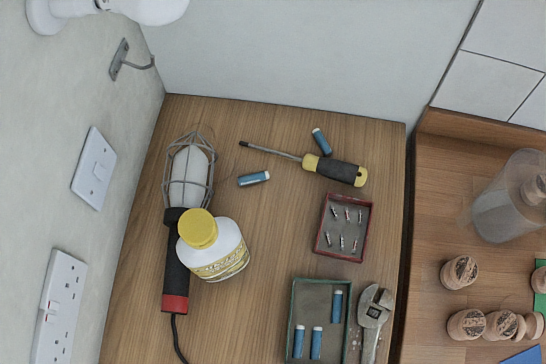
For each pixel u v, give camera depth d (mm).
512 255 606
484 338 548
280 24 535
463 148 683
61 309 430
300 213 645
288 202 653
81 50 426
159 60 651
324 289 597
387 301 575
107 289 584
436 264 607
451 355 550
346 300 588
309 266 613
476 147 683
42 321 389
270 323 582
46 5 317
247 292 600
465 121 634
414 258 612
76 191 456
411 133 729
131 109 600
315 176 668
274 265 615
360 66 589
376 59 567
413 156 695
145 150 683
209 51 613
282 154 671
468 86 563
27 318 371
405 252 698
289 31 545
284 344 569
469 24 455
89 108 472
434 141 689
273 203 653
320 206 649
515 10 403
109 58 499
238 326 581
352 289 598
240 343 571
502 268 598
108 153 528
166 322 583
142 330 578
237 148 690
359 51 558
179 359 561
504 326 505
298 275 608
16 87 322
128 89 576
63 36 382
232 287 603
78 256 488
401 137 693
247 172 673
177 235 577
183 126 709
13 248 346
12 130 328
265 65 627
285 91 685
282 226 638
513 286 585
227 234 460
